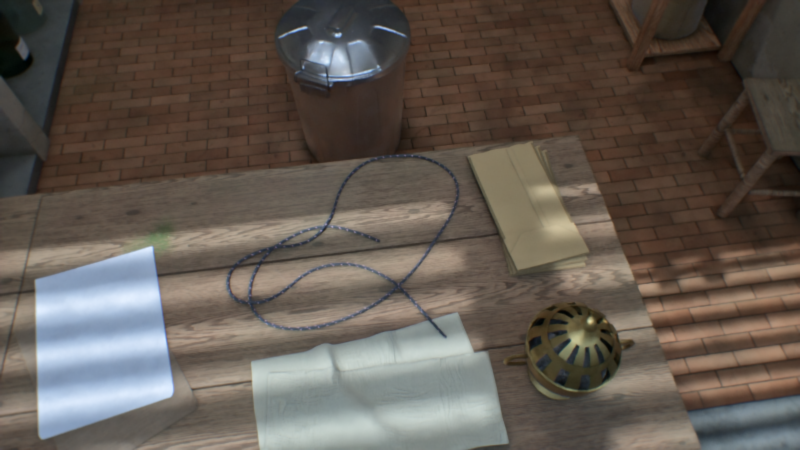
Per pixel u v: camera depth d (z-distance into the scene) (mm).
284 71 2401
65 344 853
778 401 1691
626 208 2045
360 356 845
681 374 1735
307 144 2150
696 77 2384
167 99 2318
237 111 2285
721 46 2521
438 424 793
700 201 2060
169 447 780
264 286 906
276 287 905
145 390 817
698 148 2188
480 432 784
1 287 905
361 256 934
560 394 746
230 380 828
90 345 853
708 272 1912
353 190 1002
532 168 1007
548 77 2384
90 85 2358
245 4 2625
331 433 787
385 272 919
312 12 1816
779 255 1945
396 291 901
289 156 2172
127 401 809
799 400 1692
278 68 2411
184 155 2168
